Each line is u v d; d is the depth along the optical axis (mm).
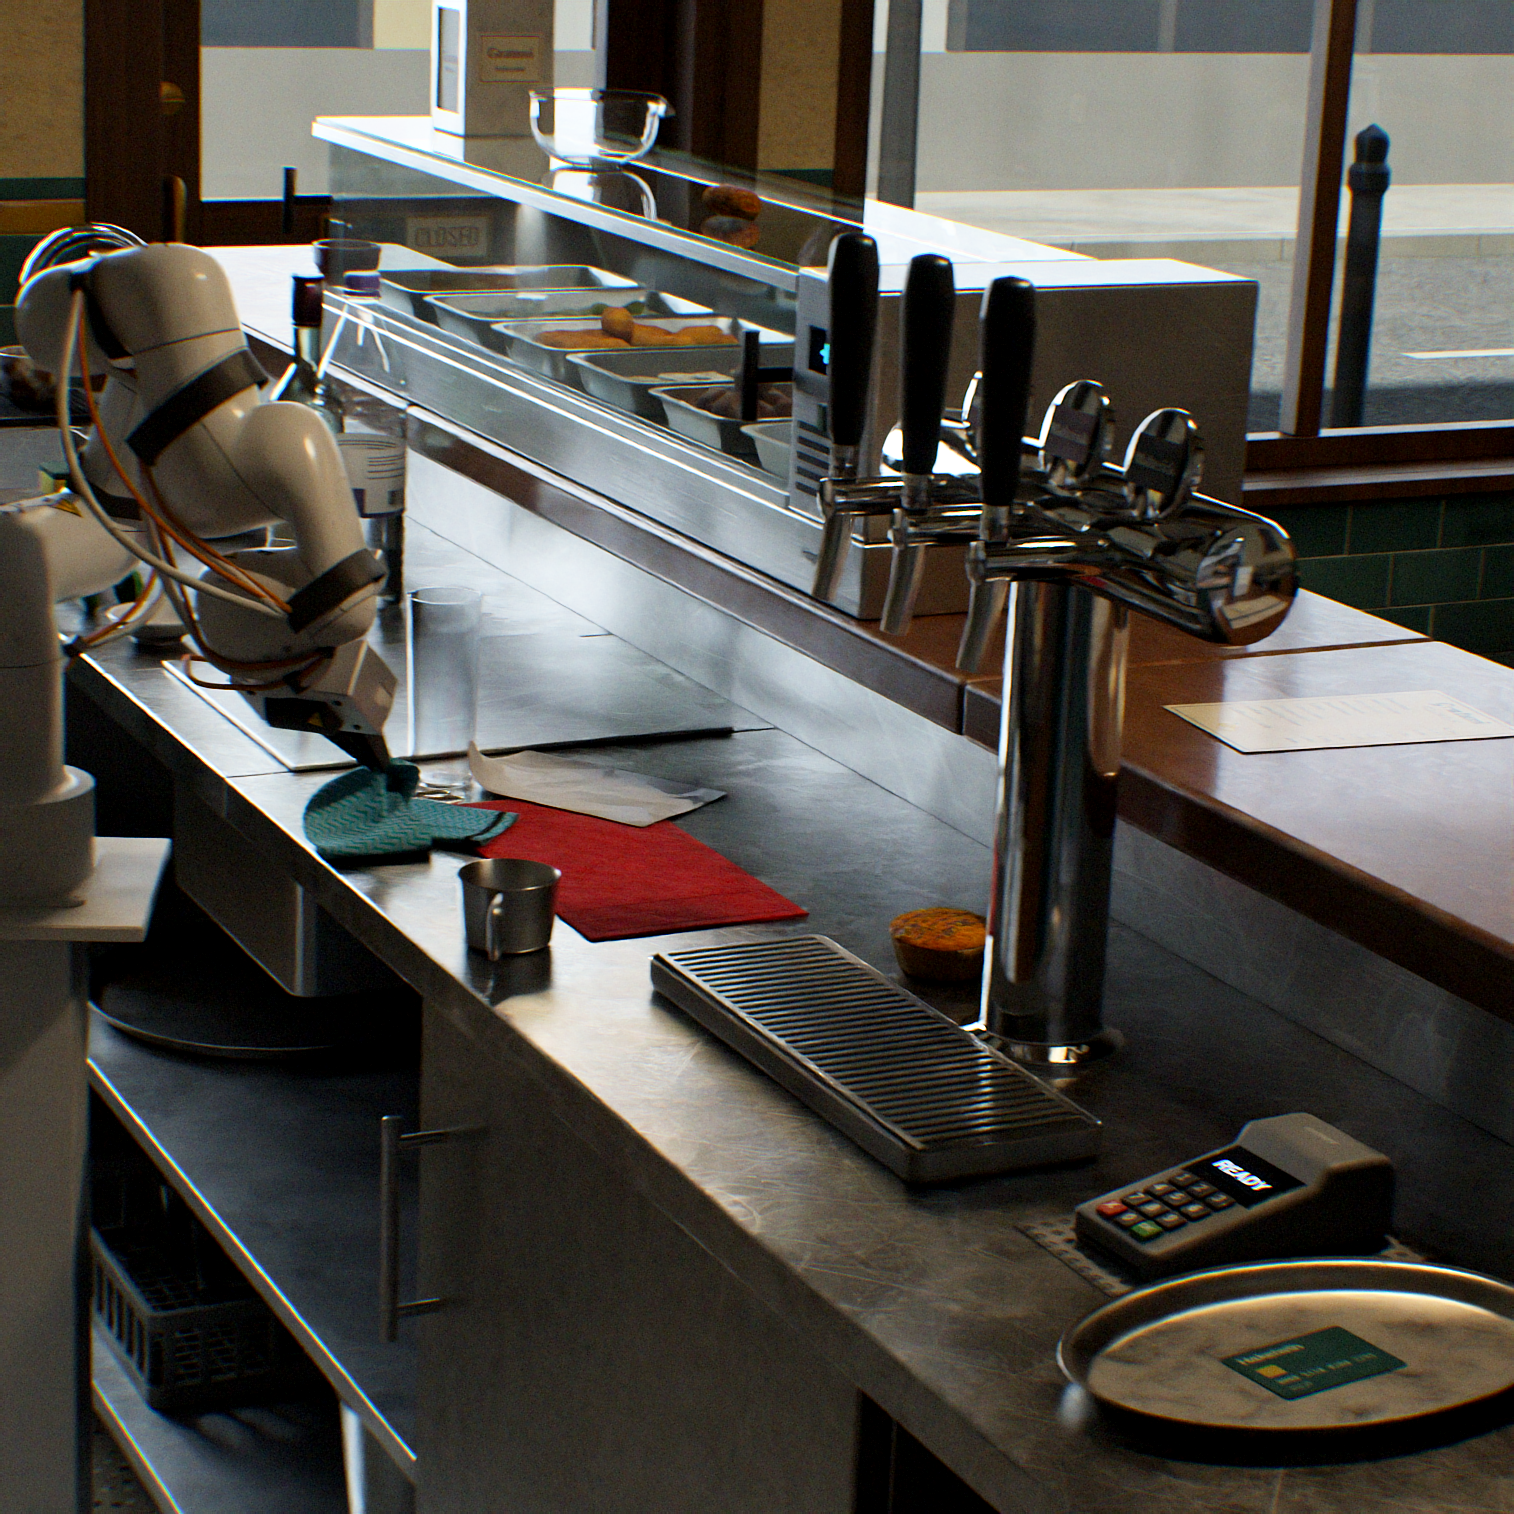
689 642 3130
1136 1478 1677
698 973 2288
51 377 4223
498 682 3067
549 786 2774
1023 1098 2094
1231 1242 1902
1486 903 1994
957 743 2699
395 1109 3293
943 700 2473
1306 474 6072
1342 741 2323
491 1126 2318
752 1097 2142
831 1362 1883
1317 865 2075
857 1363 1837
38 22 4853
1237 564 1988
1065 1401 1755
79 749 3858
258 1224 3021
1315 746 2307
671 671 3155
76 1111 2609
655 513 2915
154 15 4922
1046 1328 1837
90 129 4914
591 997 2305
